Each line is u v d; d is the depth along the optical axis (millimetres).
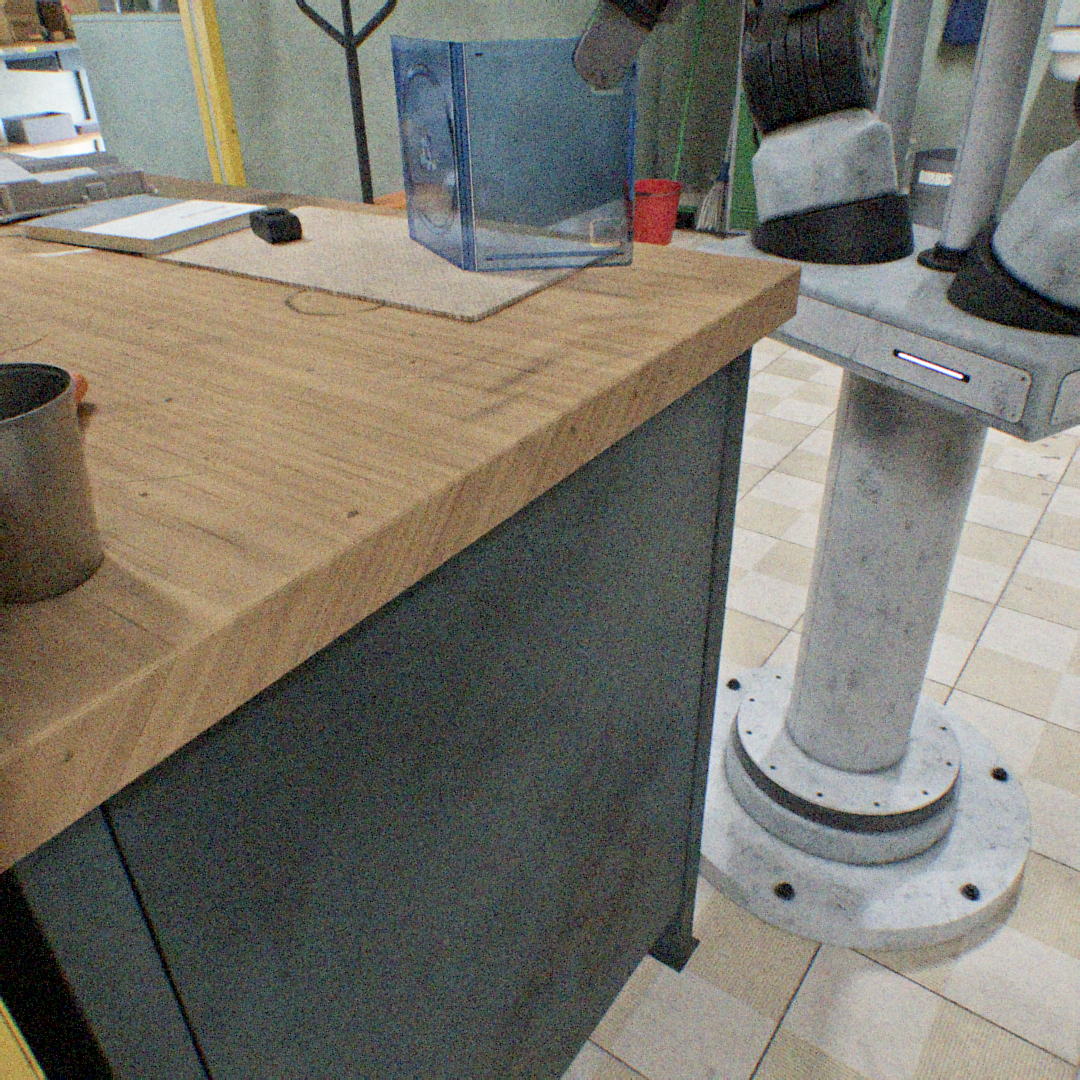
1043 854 1345
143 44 2819
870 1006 1161
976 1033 1127
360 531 435
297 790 482
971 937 1237
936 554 1117
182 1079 472
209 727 418
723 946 1239
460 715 591
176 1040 460
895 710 1248
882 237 1029
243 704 431
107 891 396
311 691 467
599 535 674
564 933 854
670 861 1059
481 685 601
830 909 1227
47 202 1050
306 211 1006
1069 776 1469
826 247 1033
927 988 1178
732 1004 1169
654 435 698
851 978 1193
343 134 3112
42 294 788
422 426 533
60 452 372
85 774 344
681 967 1208
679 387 658
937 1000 1164
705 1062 1109
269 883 486
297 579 405
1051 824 1390
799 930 1240
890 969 1202
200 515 454
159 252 870
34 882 364
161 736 369
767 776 1314
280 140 2920
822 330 986
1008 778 1406
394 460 497
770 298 745
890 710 1245
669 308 696
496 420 536
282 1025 533
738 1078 1092
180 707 372
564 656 686
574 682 713
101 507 464
